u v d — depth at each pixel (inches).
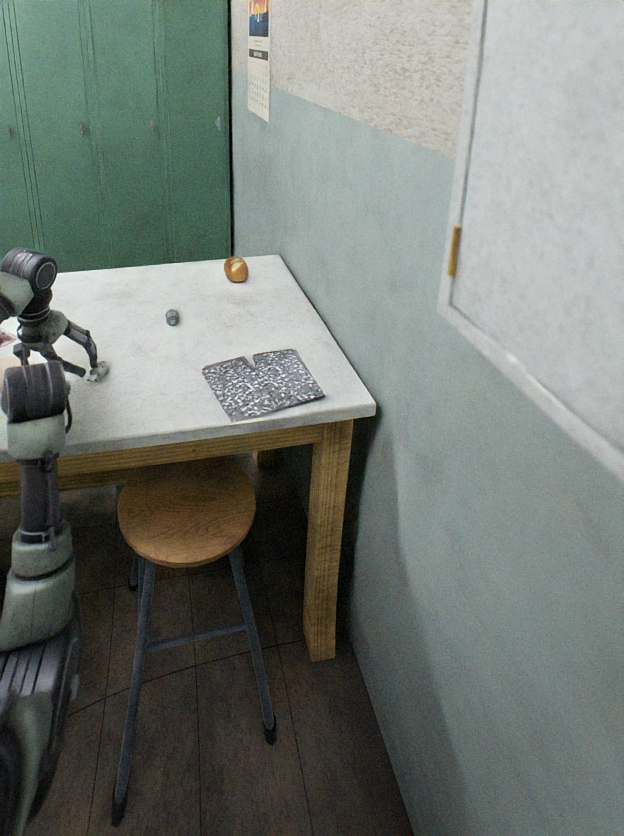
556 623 24.10
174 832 42.84
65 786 44.59
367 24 38.10
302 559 57.29
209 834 42.71
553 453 22.33
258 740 45.12
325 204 49.25
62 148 91.27
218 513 42.96
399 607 38.70
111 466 38.51
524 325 15.94
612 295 12.71
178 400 39.60
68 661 25.55
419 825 42.15
